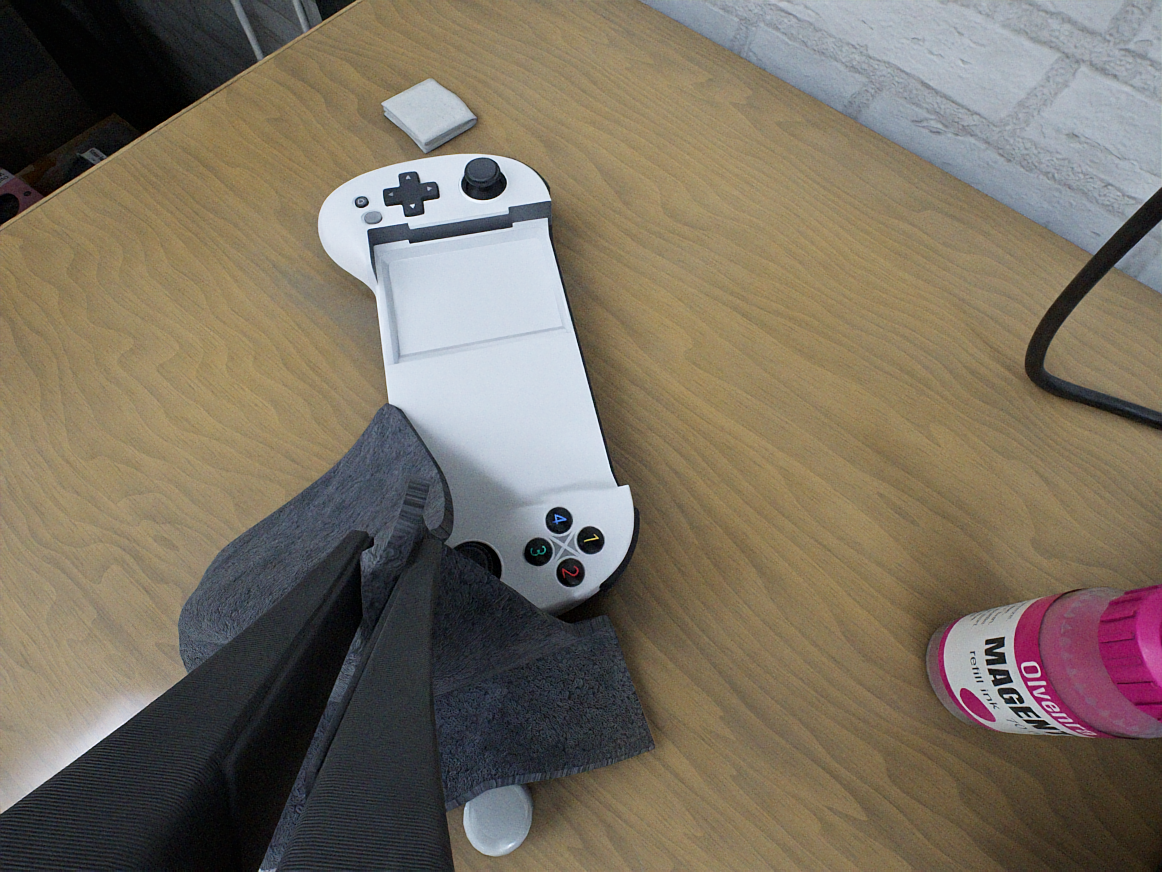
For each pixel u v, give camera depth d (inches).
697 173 12.56
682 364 10.79
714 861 7.92
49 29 49.90
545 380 9.61
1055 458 10.29
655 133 12.97
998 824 8.16
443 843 2.49
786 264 11.71
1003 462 10.23
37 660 8.62
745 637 9.02
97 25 47.88
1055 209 12.41
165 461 9.82
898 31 12.02
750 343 11.00
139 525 9.41
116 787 2.49
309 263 11.41
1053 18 10.34
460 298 10.37
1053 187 12.15
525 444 9.18
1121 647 5.88
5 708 8.37
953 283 11.65
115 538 9.32
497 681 8.53
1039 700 6.82
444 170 10.73
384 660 3.43
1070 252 12.04
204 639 7.96
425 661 3.48
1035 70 11.02
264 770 3.12
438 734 8.12
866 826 8.12
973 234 12.14
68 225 11.60
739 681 8.78
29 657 8.63
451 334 10.09
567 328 10.07
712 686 8.75
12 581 9.03
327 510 8.65
